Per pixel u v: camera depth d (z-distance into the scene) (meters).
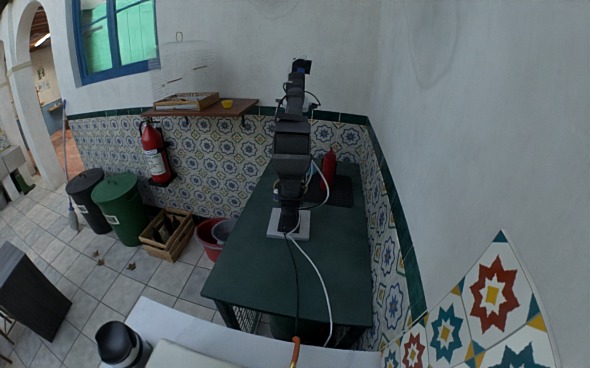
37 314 0.798
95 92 1.356
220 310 0.675
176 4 0.931
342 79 1.051
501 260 0.155
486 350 0.131
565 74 0.074
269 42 1.010
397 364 0.307
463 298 0.202
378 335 0.467
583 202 0.069
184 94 1.199
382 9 0.766
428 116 0.397
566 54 0.066
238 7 0.919
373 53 0.938
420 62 0.426
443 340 0.211
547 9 0.065
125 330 0.328
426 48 0.384
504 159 0.178
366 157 1.057
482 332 0.148
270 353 0.410
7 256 0.737
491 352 0.123
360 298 0.590
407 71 0.520
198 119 1.346
